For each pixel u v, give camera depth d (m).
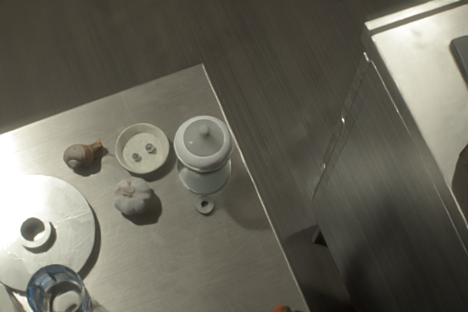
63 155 1.018
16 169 1.042
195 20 2.103
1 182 1.036
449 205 0.996
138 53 2.070
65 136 1.059
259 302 0.973
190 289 0.981
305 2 2.120
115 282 0.985
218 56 2.062
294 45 2.071
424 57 1.050
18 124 2.001
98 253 0.999
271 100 2.014
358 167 1.326
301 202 1.914
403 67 1.045
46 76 2.050
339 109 2.002
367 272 1.493
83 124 1.065
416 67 1.045
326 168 1.528
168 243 1.003
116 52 2.072
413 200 1.121
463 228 0.974
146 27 2.098
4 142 1.057
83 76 2.048
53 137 1.058
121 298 0.977
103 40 2.086
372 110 1.161
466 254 0.991
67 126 1.064
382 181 1.228
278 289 0.979
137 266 0.992
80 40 2.087
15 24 2.110
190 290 0.980
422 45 1.057
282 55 2.061
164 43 2.079
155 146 1.047
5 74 2.055
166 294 0.979
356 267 1.561
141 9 2.119
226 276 0.986
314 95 2.018
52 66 2.060
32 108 2.017
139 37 2.087
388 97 1.079
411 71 1.042
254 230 1.007
